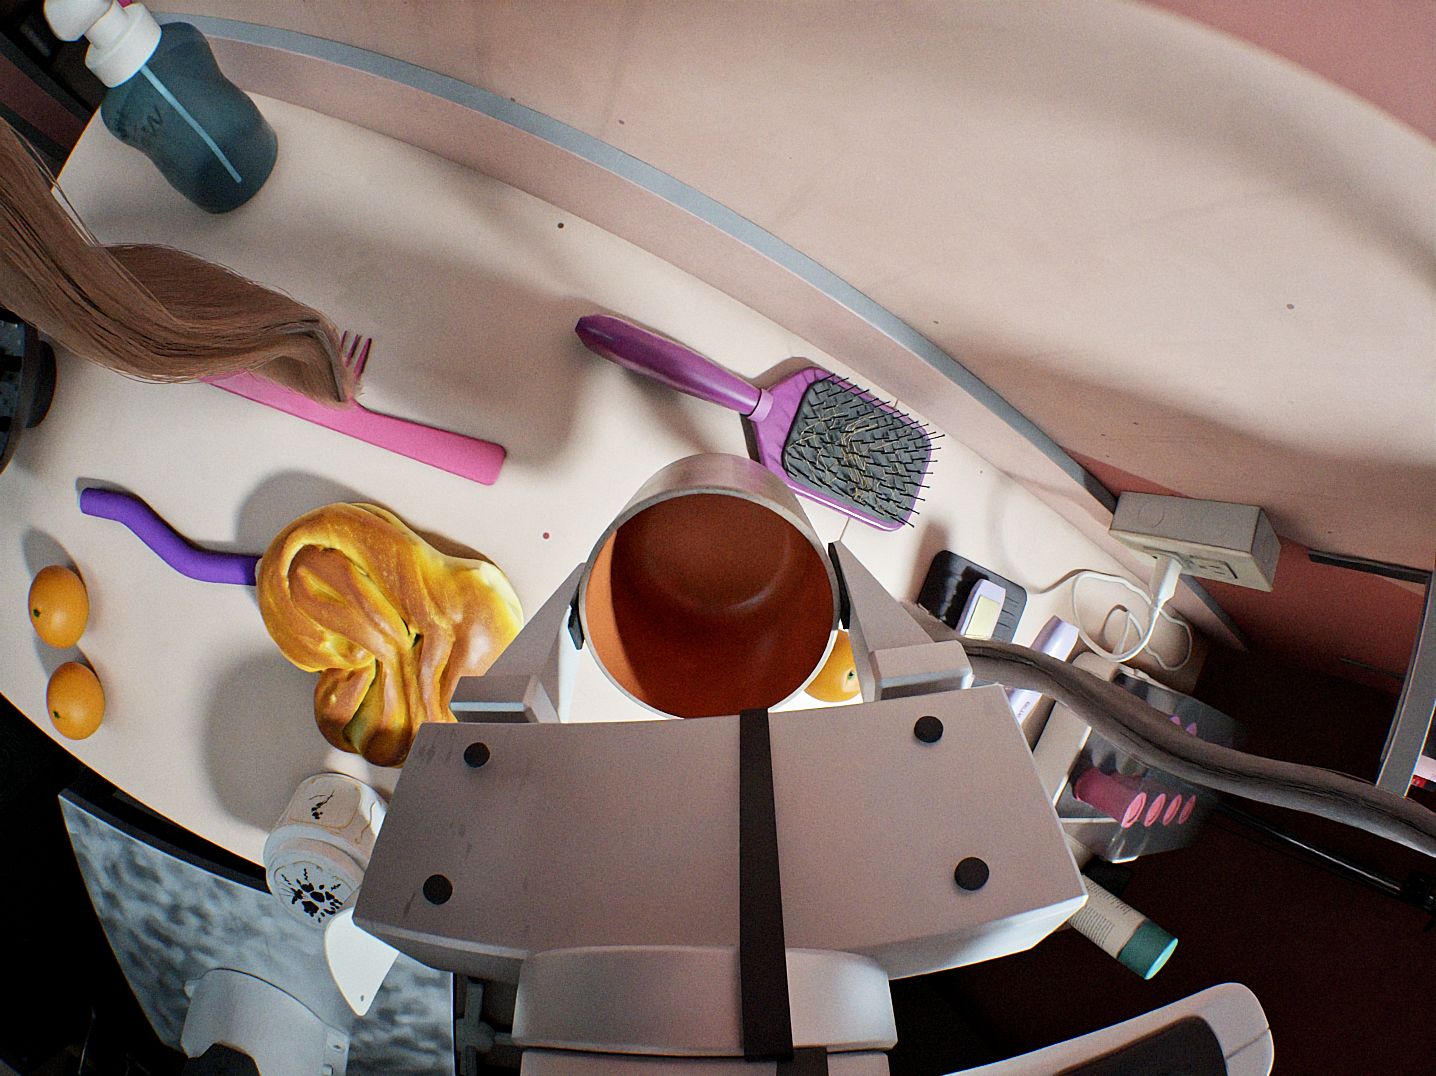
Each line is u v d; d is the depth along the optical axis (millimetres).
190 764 218
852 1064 55
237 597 231
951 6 96
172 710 212
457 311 263
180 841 246
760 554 242
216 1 96
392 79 170
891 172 176
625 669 179
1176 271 147
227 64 142
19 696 139
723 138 191
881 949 73
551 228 275
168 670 211
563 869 86
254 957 254
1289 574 315
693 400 321
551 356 287
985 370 299
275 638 210
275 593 206
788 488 213
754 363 331
